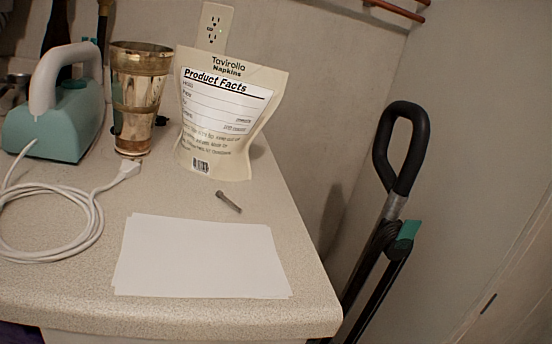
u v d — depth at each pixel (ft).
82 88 1.483
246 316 0.883
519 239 1.425
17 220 0.931
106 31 2.072
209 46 2.272
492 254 1.575
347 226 3.174
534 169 1.388
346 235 3.169
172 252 1.015
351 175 3.091
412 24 2.458
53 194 1.107
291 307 0.940
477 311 1.638
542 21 1.337
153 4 2.061
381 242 1.598
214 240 1.122
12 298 0.693
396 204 1.629
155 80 1.342
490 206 1.638
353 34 2.448
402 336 2.157
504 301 1.685
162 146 1.691
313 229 3.317
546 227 1.408
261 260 1.088
